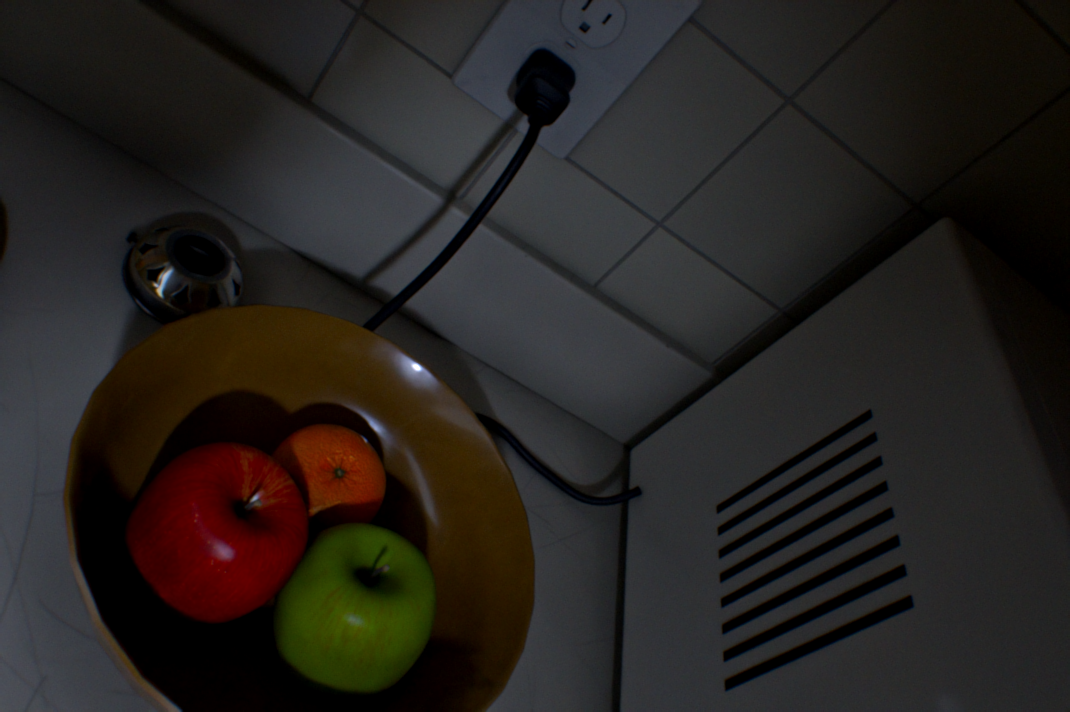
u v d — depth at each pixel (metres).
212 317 0.435
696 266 0.584
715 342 0.627
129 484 0.419
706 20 0.473
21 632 0.379
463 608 0.477
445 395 0.504
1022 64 0.470
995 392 0.413
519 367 0.648
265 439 0.484
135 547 0.382
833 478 0.475
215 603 0.382
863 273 0.573
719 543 0.528
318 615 0.391
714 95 0.501
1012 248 0.548
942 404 0.437
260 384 0.483
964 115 0.493
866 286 0.532
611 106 0.513
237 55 0.514
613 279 0.599
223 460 0.391
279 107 0.523
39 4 0.495
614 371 0.641
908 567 0.406
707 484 0.567
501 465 0.496
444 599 0.483
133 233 0.514
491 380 0.645
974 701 0.348
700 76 0.494
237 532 0.375
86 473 0.380
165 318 0.504
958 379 0.436
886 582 0.411
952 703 0.355
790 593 0.459
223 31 0.507
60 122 0.540
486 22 0.487
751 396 0.574
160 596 0.381
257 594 0.389
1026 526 0.367
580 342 0.625
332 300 0.594
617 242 0.577
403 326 0.621
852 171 0.524
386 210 0.565
